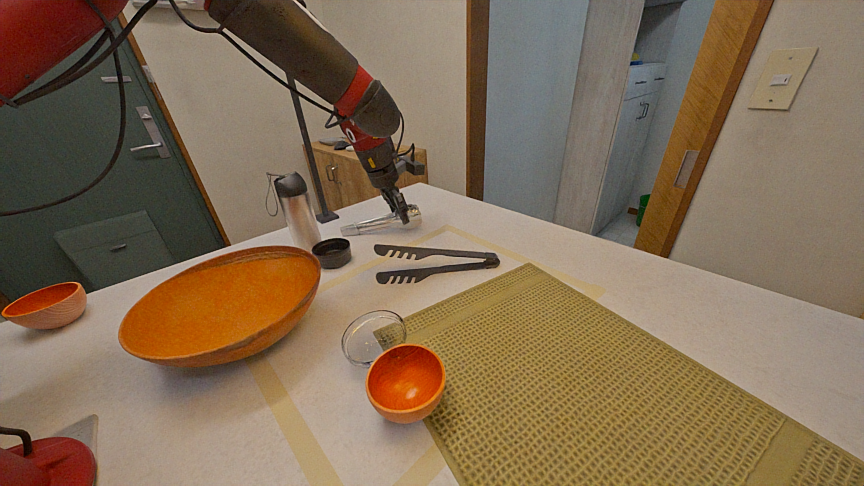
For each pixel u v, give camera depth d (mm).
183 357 365
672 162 977
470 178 1460
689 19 2086
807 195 718
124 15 1276
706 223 876
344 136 2011
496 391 412
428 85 1423
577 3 1701
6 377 478
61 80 392
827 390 393
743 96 729
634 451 341
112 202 1523
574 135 2124
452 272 665
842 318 496
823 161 682
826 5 603
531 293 586
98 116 1398
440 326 522
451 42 1245
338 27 1734
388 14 1428
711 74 838
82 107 1356
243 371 465
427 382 409
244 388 439
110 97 1404
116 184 1512
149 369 478
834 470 316
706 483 312
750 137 748
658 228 1079
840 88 629
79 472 335
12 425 408
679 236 937
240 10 378
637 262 662
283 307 561
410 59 1440
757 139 741
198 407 417
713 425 360
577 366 440
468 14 1136
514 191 1913
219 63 1543
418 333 511
